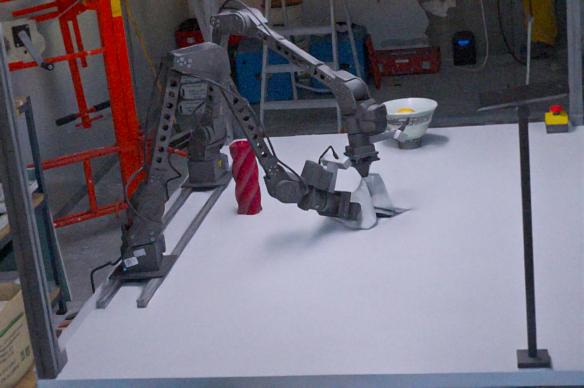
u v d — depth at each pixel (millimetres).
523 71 7950
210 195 3322
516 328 2308
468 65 8326
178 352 2364
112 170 6574
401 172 3416
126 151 5207
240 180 3146
